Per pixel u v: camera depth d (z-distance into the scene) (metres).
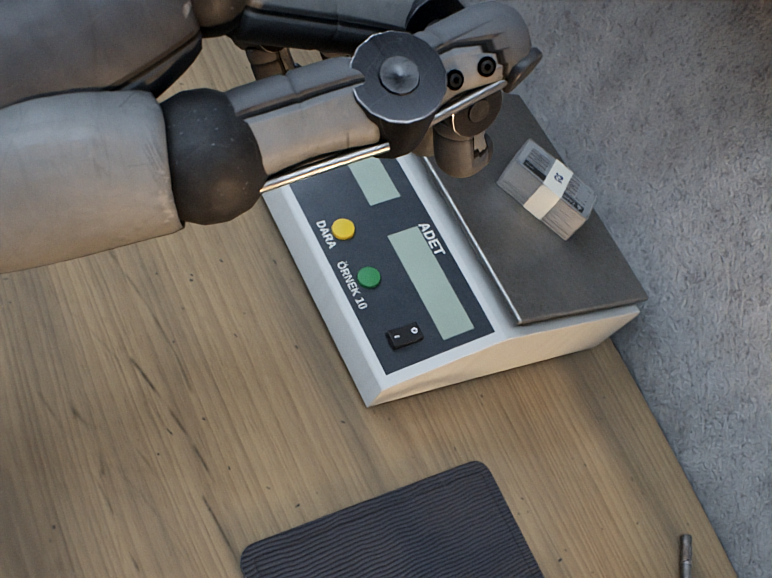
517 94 0.786
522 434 0.654
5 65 0.081
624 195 0.722
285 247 0.598
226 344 0.530
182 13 0.090
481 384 0.653
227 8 0.094
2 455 0.415
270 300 0.568
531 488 0.634
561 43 0.715
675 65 0.626
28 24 0.081
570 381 0.722
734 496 0.728
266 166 0.105
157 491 0.459
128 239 0.104
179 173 0.097
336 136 0.105
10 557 0.396
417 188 0.589
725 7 0.571
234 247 0.570
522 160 0.597
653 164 0.682
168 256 0.534
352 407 0.568
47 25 0.081
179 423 0.486
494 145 0.645
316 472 0.528
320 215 0.567
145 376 0.485
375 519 0.534
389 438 0.574
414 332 0.547
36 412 0.436
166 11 0.088
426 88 0.104
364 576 0.511
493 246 0.577
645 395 0.784
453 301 0.565
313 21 0.103
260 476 0.503
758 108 0.579
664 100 0.648
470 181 0.599
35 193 0.089
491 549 0.579
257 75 0.167
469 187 0.595
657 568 0.681
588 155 0.740
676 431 0.765
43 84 0.085
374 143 0.110
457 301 0.566
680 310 0.714
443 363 0.552
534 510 0.625
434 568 0.544
